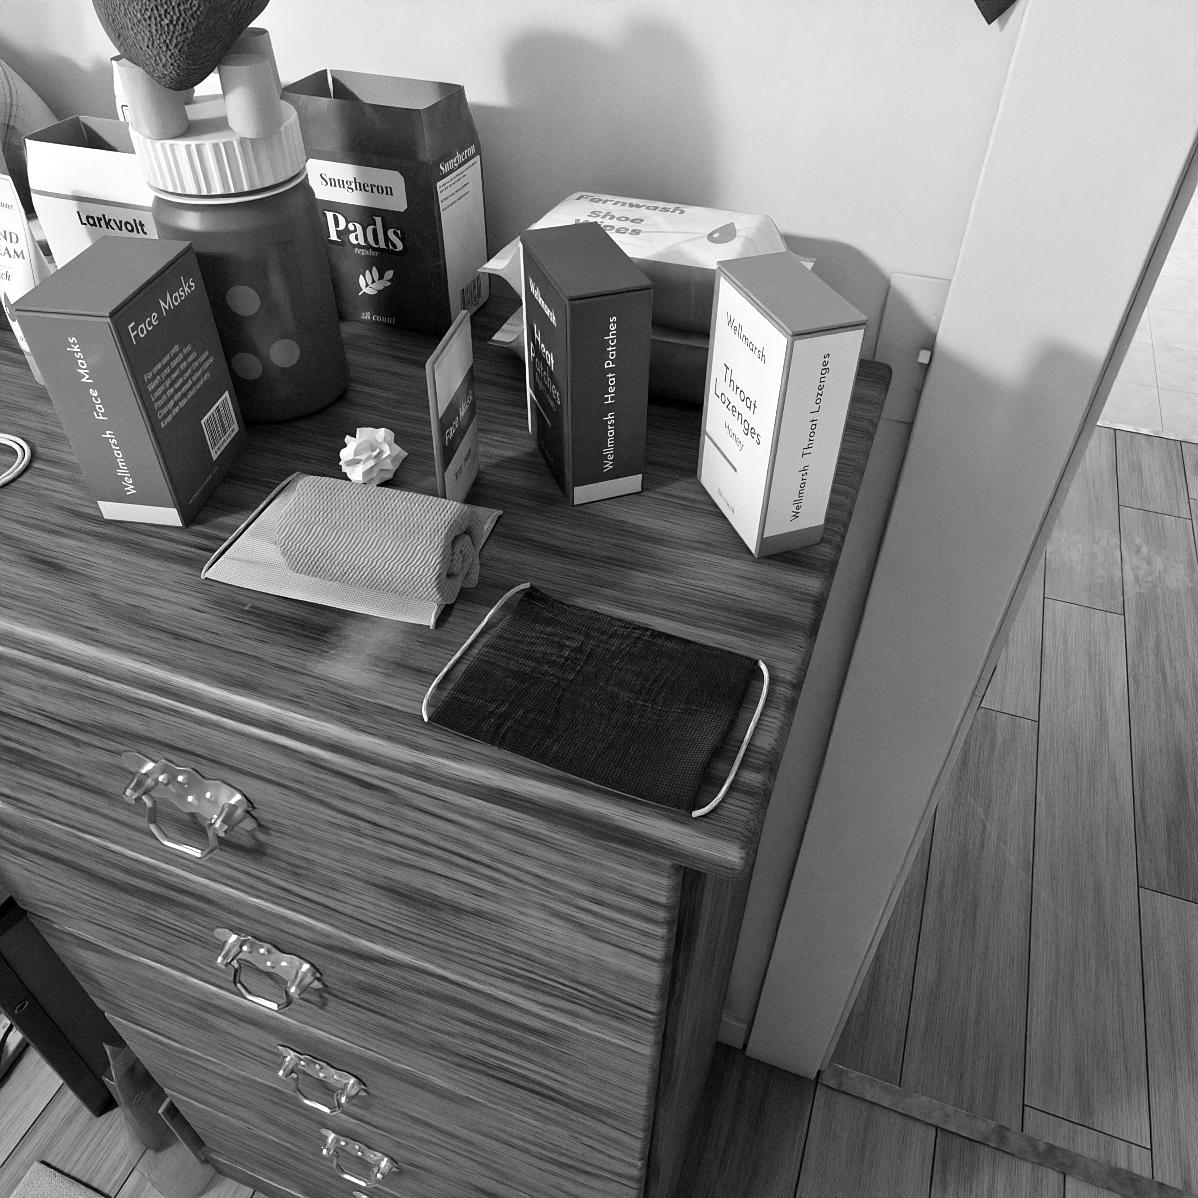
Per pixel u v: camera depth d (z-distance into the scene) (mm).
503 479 566
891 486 776
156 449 494
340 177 639
